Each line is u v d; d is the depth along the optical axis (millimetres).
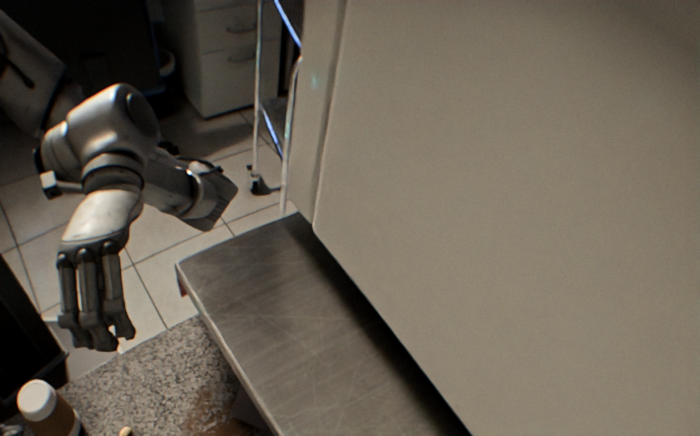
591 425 169
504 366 195
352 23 153
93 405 602
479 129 140
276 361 254
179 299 1693
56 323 1297
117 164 393
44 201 1745
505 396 204
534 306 164
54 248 1672
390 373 264
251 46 1835
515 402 200
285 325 263
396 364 267
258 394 246
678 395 131
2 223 1668
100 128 394
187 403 630
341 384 256
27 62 524
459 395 233
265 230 284
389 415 255
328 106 198
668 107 91
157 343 652
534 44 107
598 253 131
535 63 110
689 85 86
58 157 418
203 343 665
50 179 426
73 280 369
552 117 117
